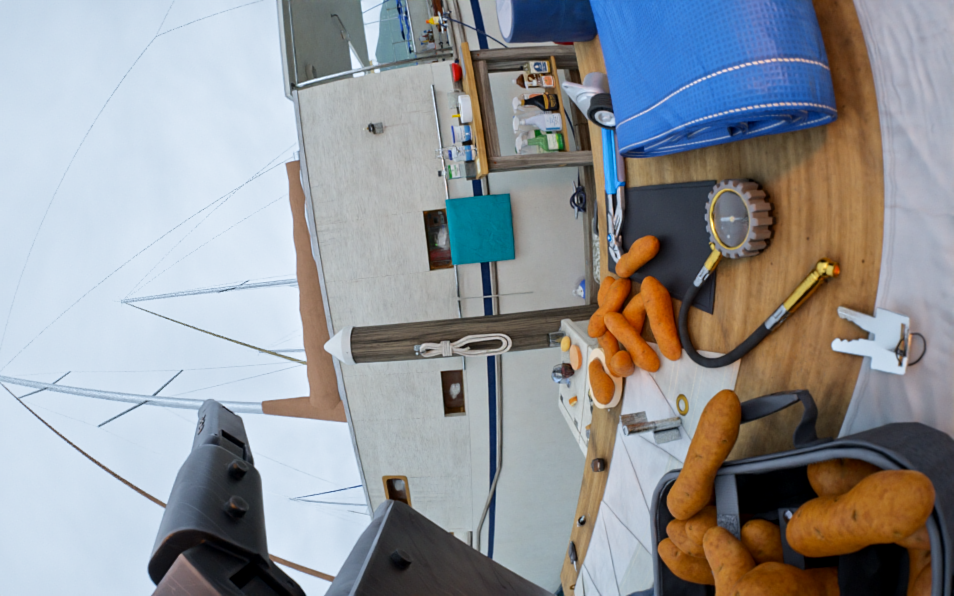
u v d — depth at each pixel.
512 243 2.379
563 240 2.389
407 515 0.085
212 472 0.057
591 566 0.559
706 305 0.290
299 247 5.291
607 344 0.488
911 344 0.064
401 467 3.083
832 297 0.131
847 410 0.111
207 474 0.056
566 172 2.268
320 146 2.495
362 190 2.532
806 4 0.074
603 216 0.542
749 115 0.133
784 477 0.157
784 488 0.155
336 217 2.610
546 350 2.605
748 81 0.119
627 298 0.487
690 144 0.261
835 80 0.092
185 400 6.549
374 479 3.170
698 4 0.128
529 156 1.710
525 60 1.627
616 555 0.456
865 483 0.051
